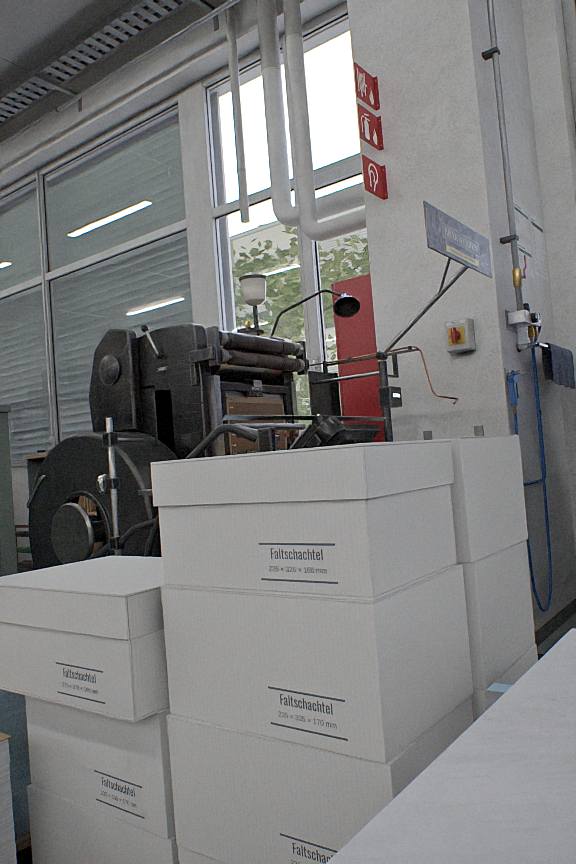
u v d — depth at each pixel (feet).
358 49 9.835
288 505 2.590
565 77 10.892
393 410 9.569
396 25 9.466
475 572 2.998
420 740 2.530
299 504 2.560
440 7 9.072
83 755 3.353
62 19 15.606
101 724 3.261
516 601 3.406
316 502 2.514
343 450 2.424
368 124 9.426
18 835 4.170
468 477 3.053
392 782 2.331
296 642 2.561
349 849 1.429
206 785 2.827
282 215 13.315
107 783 3.237
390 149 9.547
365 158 9.263
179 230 16.603
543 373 10.057
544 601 9.158
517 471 3.566
